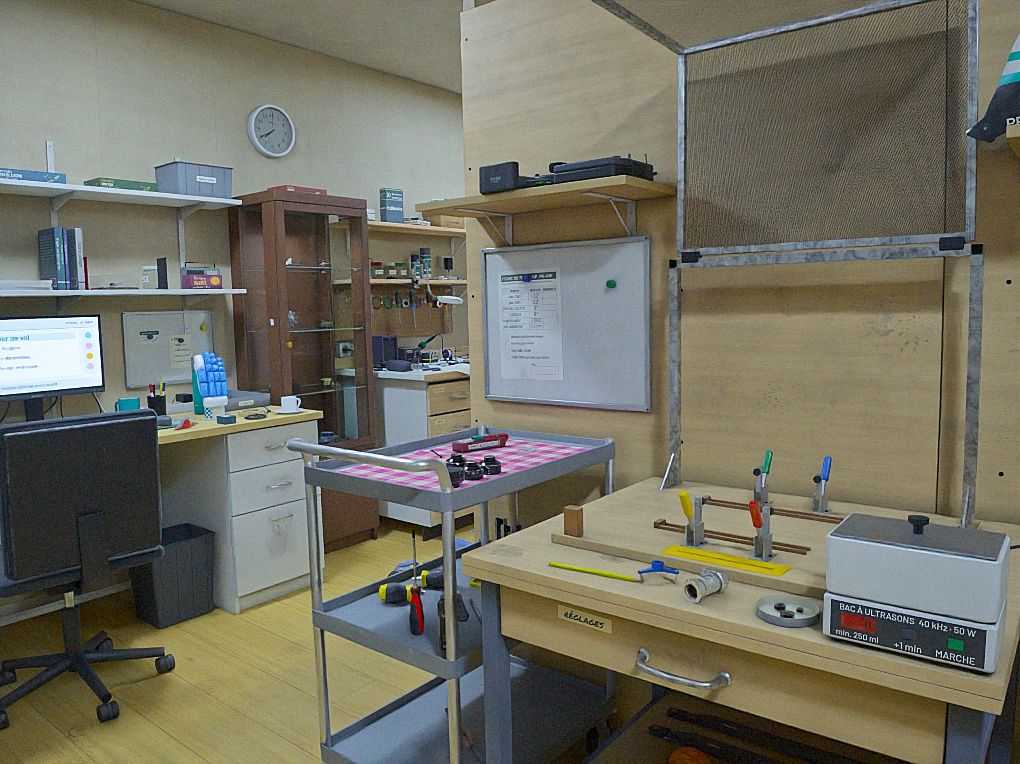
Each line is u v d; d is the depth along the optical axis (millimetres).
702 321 1740
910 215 1354
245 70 3557
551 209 1968
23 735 2058
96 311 3074
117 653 2360
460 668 1442
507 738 1334
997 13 1325
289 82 3752
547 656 2115
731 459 1725
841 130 1513
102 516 2095
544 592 1192
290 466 3046
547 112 1953
